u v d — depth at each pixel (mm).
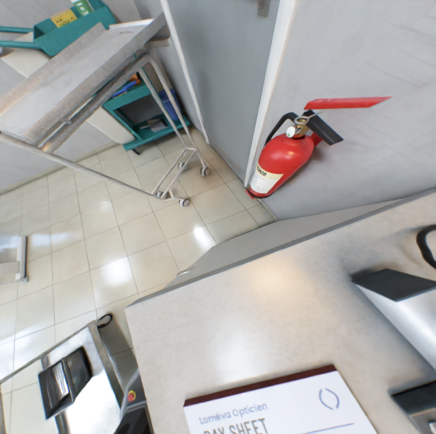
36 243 1319
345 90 224
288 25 229
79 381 691
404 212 172
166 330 173
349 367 134
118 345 890
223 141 939
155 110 1422
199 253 1006
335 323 147
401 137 202
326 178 367
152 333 174
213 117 825
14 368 954
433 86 156
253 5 266
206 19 394
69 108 308
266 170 365
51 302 1078
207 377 150
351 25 179
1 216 1553
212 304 174
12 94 375
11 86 927
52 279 1150
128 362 848
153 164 1413
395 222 170
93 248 1185
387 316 130
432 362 114
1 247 1383
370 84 196
